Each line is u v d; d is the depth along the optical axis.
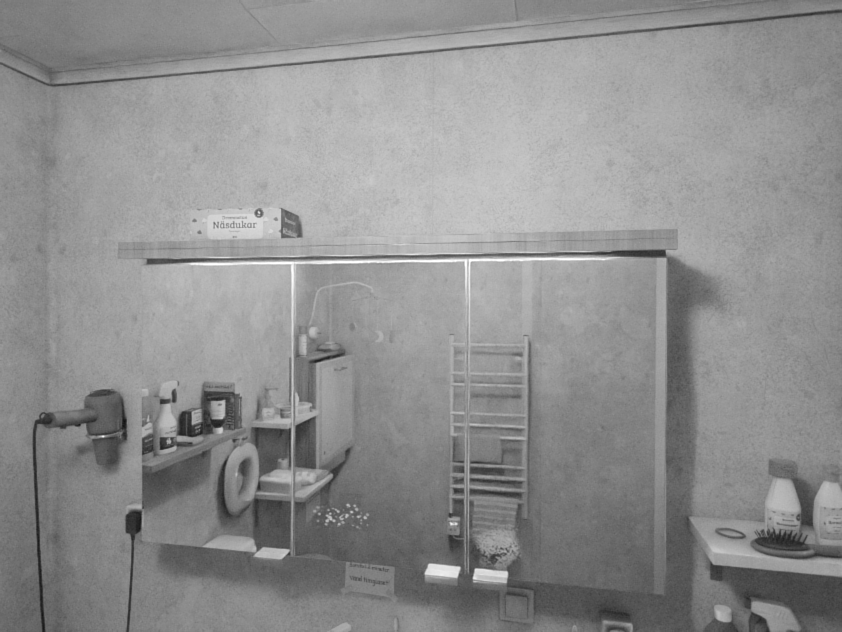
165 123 1.508
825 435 1.188
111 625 1.560
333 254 1.154
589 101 1.280
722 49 1.221
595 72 1.276
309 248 1.165
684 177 1.239
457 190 1.345
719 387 1.229
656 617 1.262
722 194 1.224
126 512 1.495
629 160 1.263
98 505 1.565
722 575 1.232
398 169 1.375
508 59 1.317
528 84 1.308
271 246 1.183
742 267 1.217
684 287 1.242
